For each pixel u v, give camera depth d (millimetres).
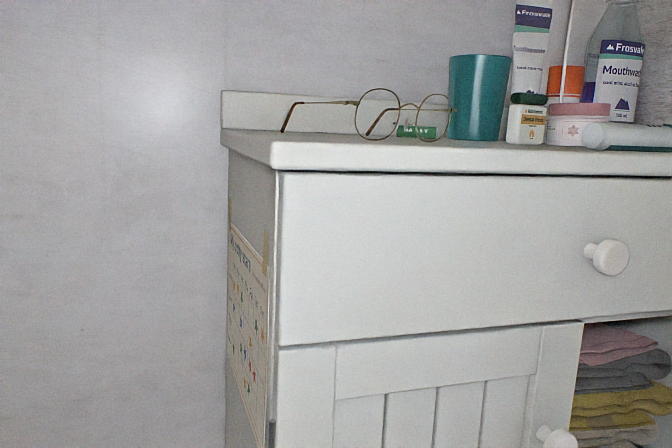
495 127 651
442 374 459
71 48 575
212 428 714
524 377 499
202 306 677
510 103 710
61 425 650
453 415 481
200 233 658
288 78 655
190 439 707
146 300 653
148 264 645
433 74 716
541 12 692
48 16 562
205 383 699
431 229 427
